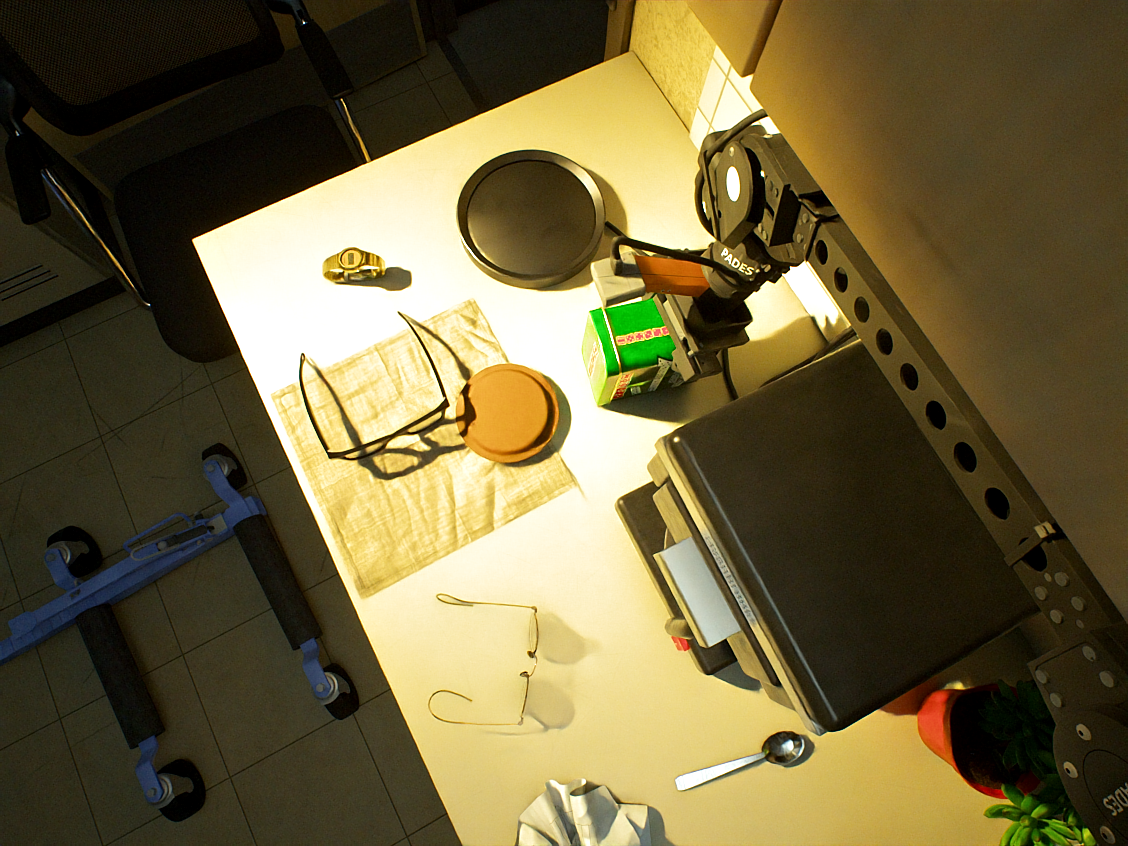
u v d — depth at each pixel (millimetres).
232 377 1689
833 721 359
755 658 425
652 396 742
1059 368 144
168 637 1524
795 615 372
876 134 160
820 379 409
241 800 1442
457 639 670
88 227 1174
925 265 166
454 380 739
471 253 756
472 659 665
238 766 1460
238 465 1623
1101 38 107
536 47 1980
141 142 1657
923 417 342
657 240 792
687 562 438
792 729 657
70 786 1439
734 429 399
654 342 633
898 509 389
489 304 765
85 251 1545
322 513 698
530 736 649
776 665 391
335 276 765
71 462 1622
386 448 717
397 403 730
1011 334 152
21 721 1469
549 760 643
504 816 630
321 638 1534
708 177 482
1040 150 125
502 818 629
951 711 606
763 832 632
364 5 1694
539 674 664
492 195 783
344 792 1453
